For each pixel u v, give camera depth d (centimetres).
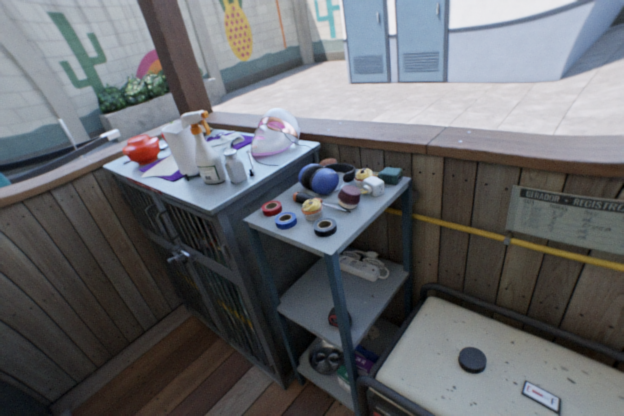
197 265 140.2
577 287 89.4
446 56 496.1
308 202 89.7
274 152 116.9
